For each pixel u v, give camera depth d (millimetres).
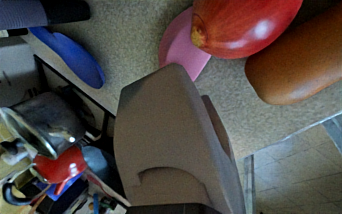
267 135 187
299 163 1181
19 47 334
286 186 1369
